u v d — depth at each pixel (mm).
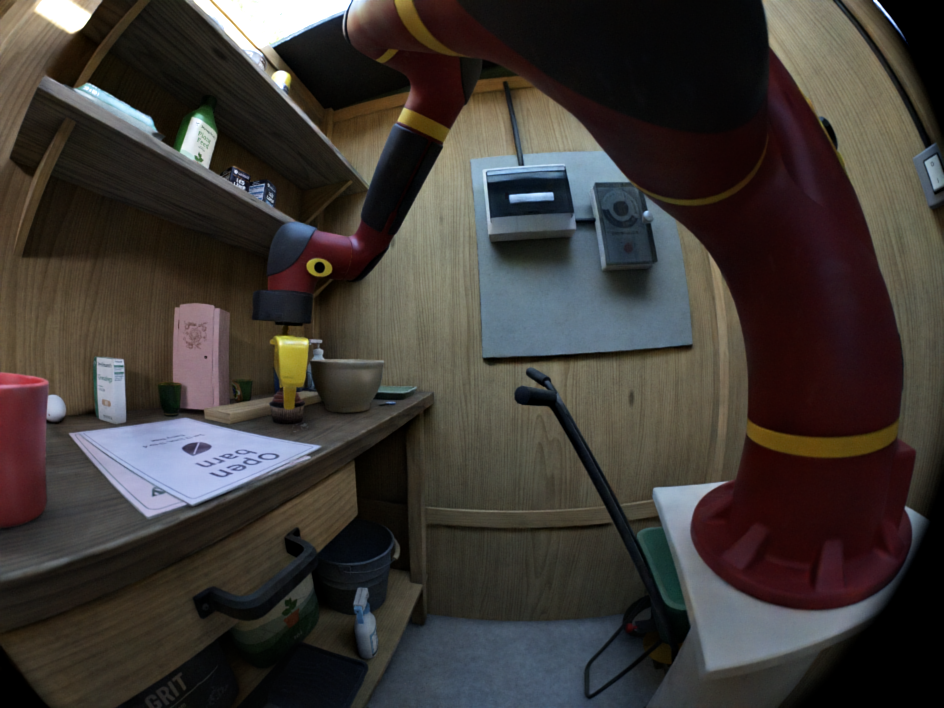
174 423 399
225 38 403
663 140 110
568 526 795
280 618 487
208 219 578
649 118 99
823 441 73
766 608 52
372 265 594
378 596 700
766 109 85
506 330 917
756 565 81
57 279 313
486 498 879
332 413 616
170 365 553
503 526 841
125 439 279
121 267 445
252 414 517
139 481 192
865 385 55
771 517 92
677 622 306
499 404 909
